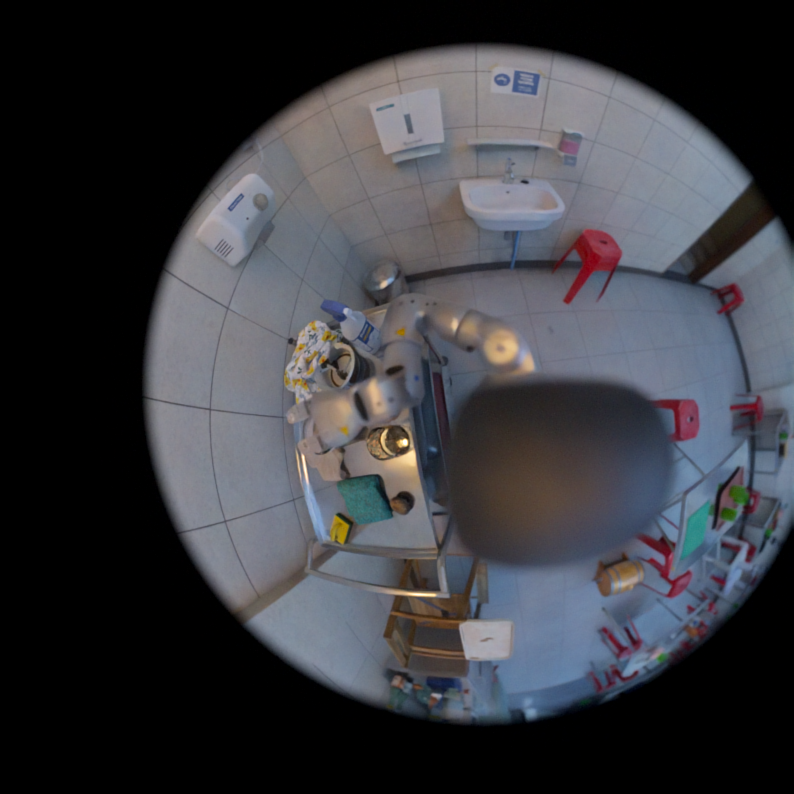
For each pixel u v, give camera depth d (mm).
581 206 927
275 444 450
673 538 1124
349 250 991
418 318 315
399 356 279
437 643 531
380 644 395
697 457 1276
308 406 243
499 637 454
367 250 1090
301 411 239
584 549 56
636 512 55
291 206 415
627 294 1568
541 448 68
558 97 242
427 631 625
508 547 65
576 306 1525
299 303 618
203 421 184
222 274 213
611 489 57
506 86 216
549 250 1378
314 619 213
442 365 1203
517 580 1131
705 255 1390
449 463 85
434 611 639
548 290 1549
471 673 338
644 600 968
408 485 498
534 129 445
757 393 1161
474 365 1431
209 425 203
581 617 997
